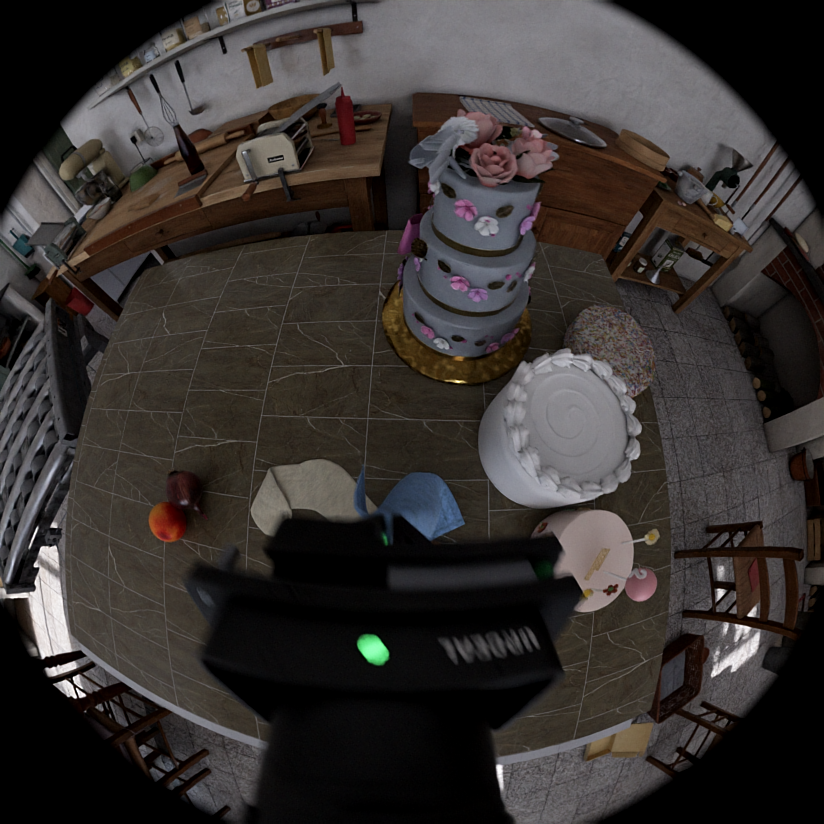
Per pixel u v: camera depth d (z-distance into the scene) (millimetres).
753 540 696
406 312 514
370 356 549
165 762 516
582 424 373
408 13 475
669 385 1378
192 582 54
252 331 572
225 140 761
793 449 1204
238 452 485
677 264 1631
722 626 847
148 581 387
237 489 462
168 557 409
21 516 399
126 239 732
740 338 1481
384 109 873
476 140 262
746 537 720
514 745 295
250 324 578
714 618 729
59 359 616
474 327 437
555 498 352
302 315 583
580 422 374
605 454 358
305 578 75
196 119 772
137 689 284
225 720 295
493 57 657
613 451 359
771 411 1235
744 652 721
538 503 403
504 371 527
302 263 638
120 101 458
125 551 402
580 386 392
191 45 343
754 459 1201
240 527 440
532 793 596
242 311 592
